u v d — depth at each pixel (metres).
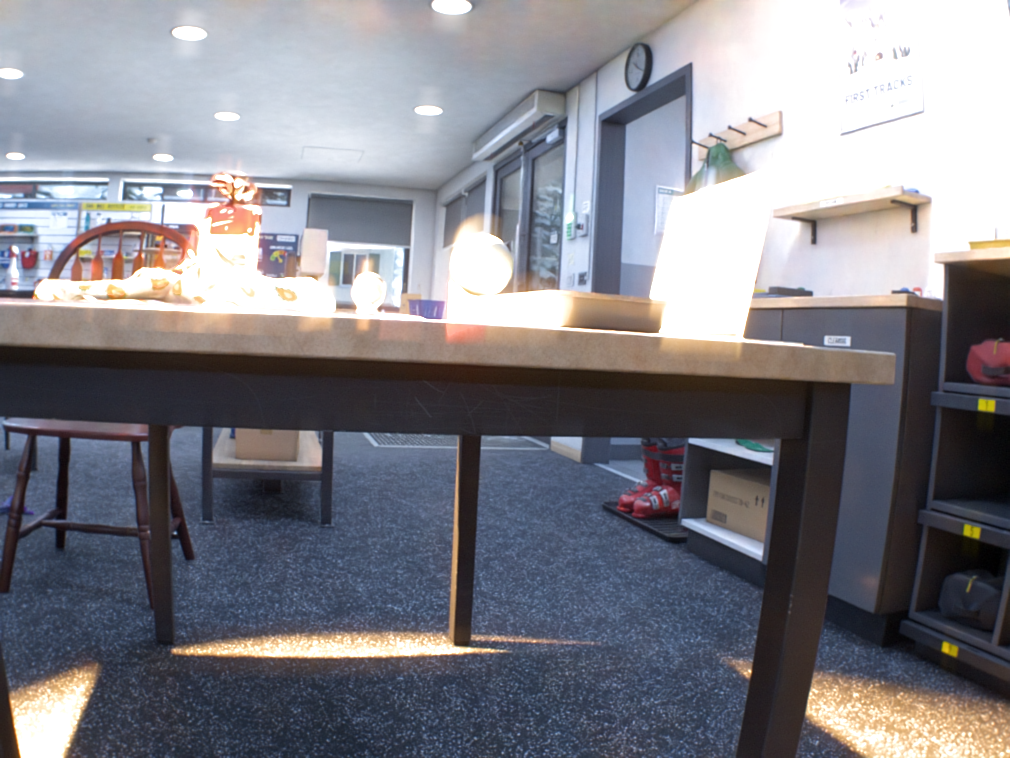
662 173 5.033
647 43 4.121
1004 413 1.481
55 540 2.211
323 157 7.785
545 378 0.580
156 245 6.548
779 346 0.593
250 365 0.521
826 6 2.615
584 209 4.976
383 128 6.586
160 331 0.467
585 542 2.901
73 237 8.290
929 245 2.190
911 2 2.161
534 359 0.537
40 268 8.203
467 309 1.385
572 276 5.120
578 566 2.575
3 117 5.669
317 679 1.563
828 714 1.443
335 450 4.778
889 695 1.509
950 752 1.214
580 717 1.467
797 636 0.652
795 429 0.646
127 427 1.937
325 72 5.053
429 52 4.638
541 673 1.684
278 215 8.996
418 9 3.943
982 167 1.952
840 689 1.565
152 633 1.684
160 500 1.615
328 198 9.220
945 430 1.712
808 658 0.659
